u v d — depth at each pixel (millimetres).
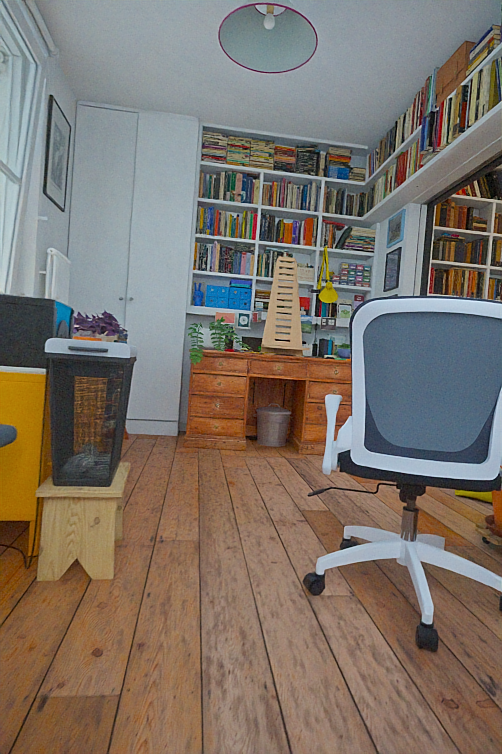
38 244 3129
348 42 2856
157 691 969
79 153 3770
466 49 2668
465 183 3184
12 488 1504
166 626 1202
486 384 1261
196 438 3519
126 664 1045
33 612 1220
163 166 3847
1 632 1126
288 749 848
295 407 3992
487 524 1898
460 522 2223
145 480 2541
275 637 1189
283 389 4131
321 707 958
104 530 1415
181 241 3904
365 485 2786
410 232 3644
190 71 3267
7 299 1741
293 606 1346
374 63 3034
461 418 1282
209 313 4047
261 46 2601
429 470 1279
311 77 3233
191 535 1817
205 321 4268
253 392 4110
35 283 3124
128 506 2099
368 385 1346
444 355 1234
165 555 1621
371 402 1351
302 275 4150
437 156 2873
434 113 2893
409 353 1258
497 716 970
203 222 4034
